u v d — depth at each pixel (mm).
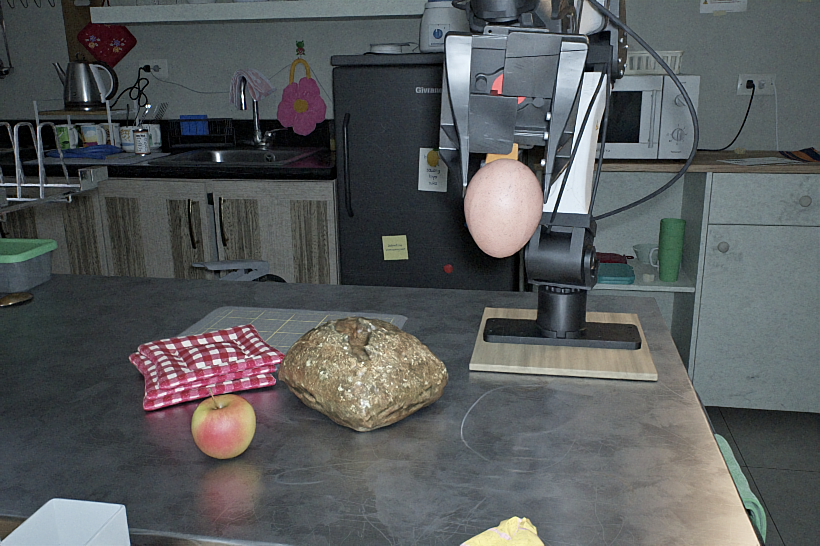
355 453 709
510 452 707
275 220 2354
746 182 2204
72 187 841
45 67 2968
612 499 628
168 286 1263
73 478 673
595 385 850
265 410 801
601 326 982
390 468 682
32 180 2472
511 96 586
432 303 1152
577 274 895
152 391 797
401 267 2281
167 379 795
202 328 1048
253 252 2398
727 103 2549
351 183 2236
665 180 2606
